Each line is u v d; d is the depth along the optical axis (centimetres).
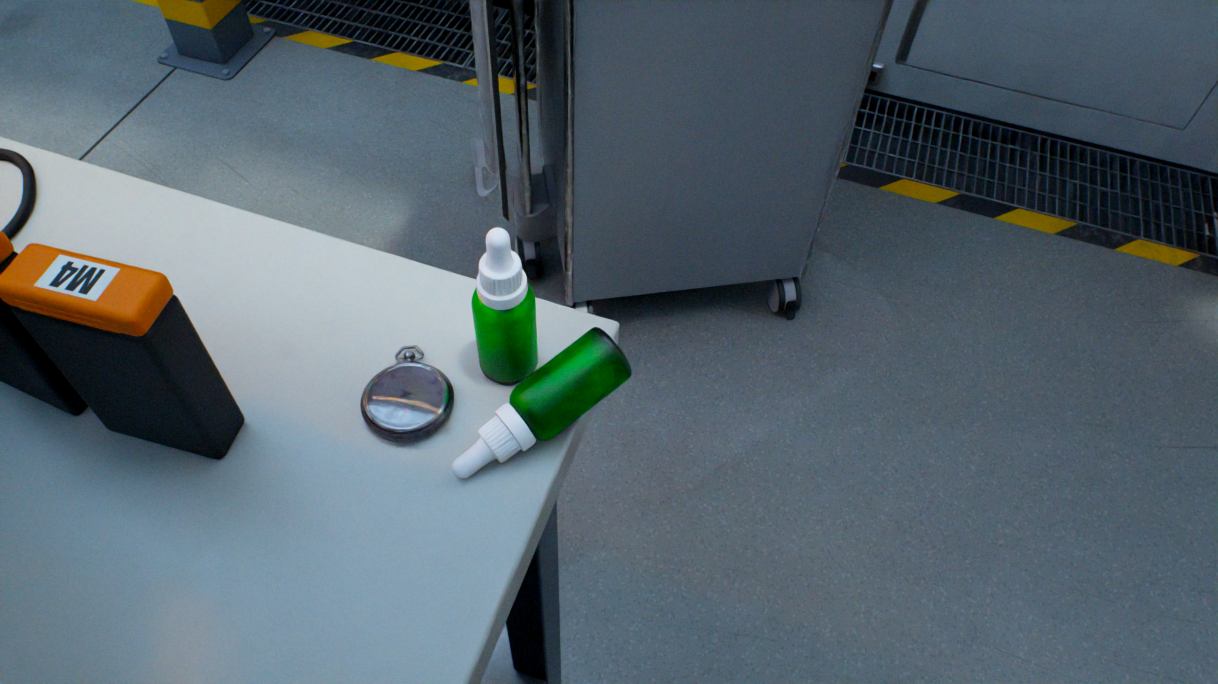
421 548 42.3
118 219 54.8
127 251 53.2
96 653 38.8
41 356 42.2
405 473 44.7
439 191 178.6
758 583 130.5
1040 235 175.5
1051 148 195.3
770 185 135.5
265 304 51.0
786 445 144.9
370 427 45.5
